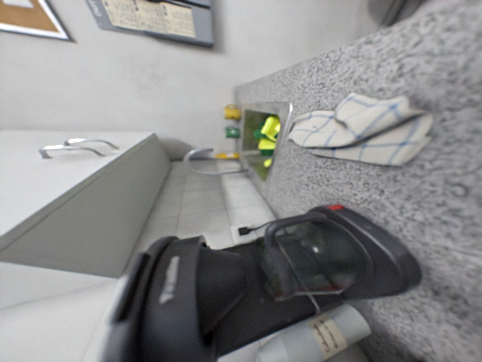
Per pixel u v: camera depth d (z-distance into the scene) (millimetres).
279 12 590
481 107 108
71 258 244
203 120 851
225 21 571
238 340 184
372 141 178
